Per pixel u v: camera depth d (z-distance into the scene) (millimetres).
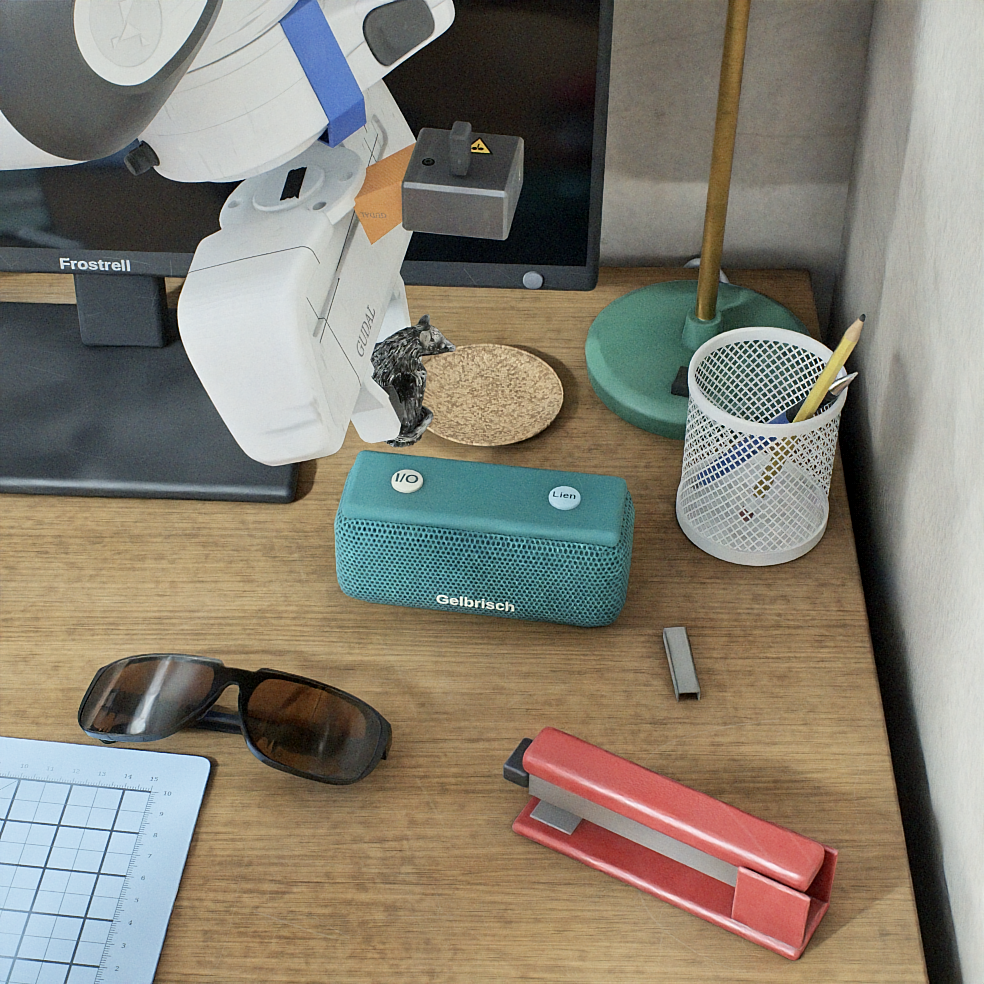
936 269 1126
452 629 1179
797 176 1392
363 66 881
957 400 1074
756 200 1404
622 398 1294
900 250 1223
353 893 1053
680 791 1036
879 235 1287
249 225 895
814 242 1425
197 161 869
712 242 1275
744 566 1216
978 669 1022
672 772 1110
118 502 1246
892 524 1236
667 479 1267
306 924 1040
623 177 1393
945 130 1109
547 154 1172
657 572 1212
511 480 1160
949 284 1095
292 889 1054
